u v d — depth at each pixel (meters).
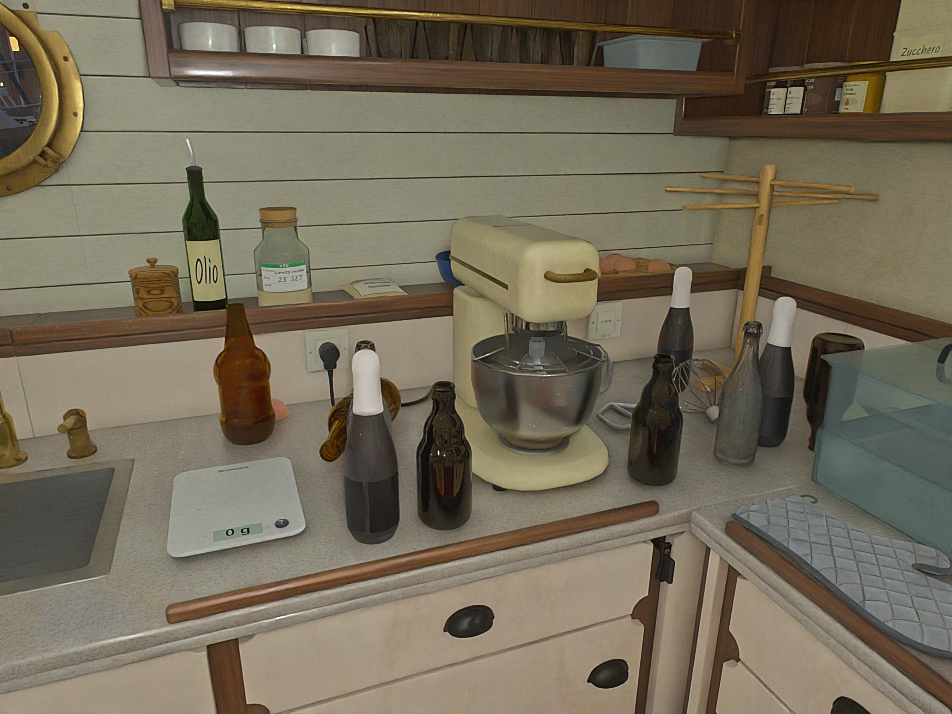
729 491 0.987
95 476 1.039
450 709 0.932
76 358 1.130
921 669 0.639
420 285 1.521
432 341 1.354
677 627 1.051
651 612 1.050
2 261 1.233
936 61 0.969
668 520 0.930
